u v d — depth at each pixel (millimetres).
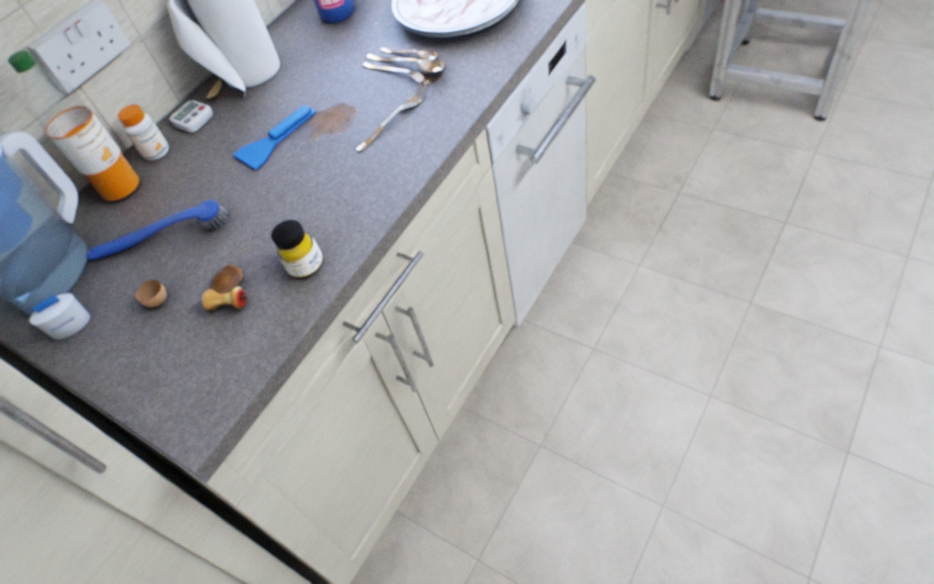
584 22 1499
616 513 1615
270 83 1347
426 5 1388
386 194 1097
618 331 1911
